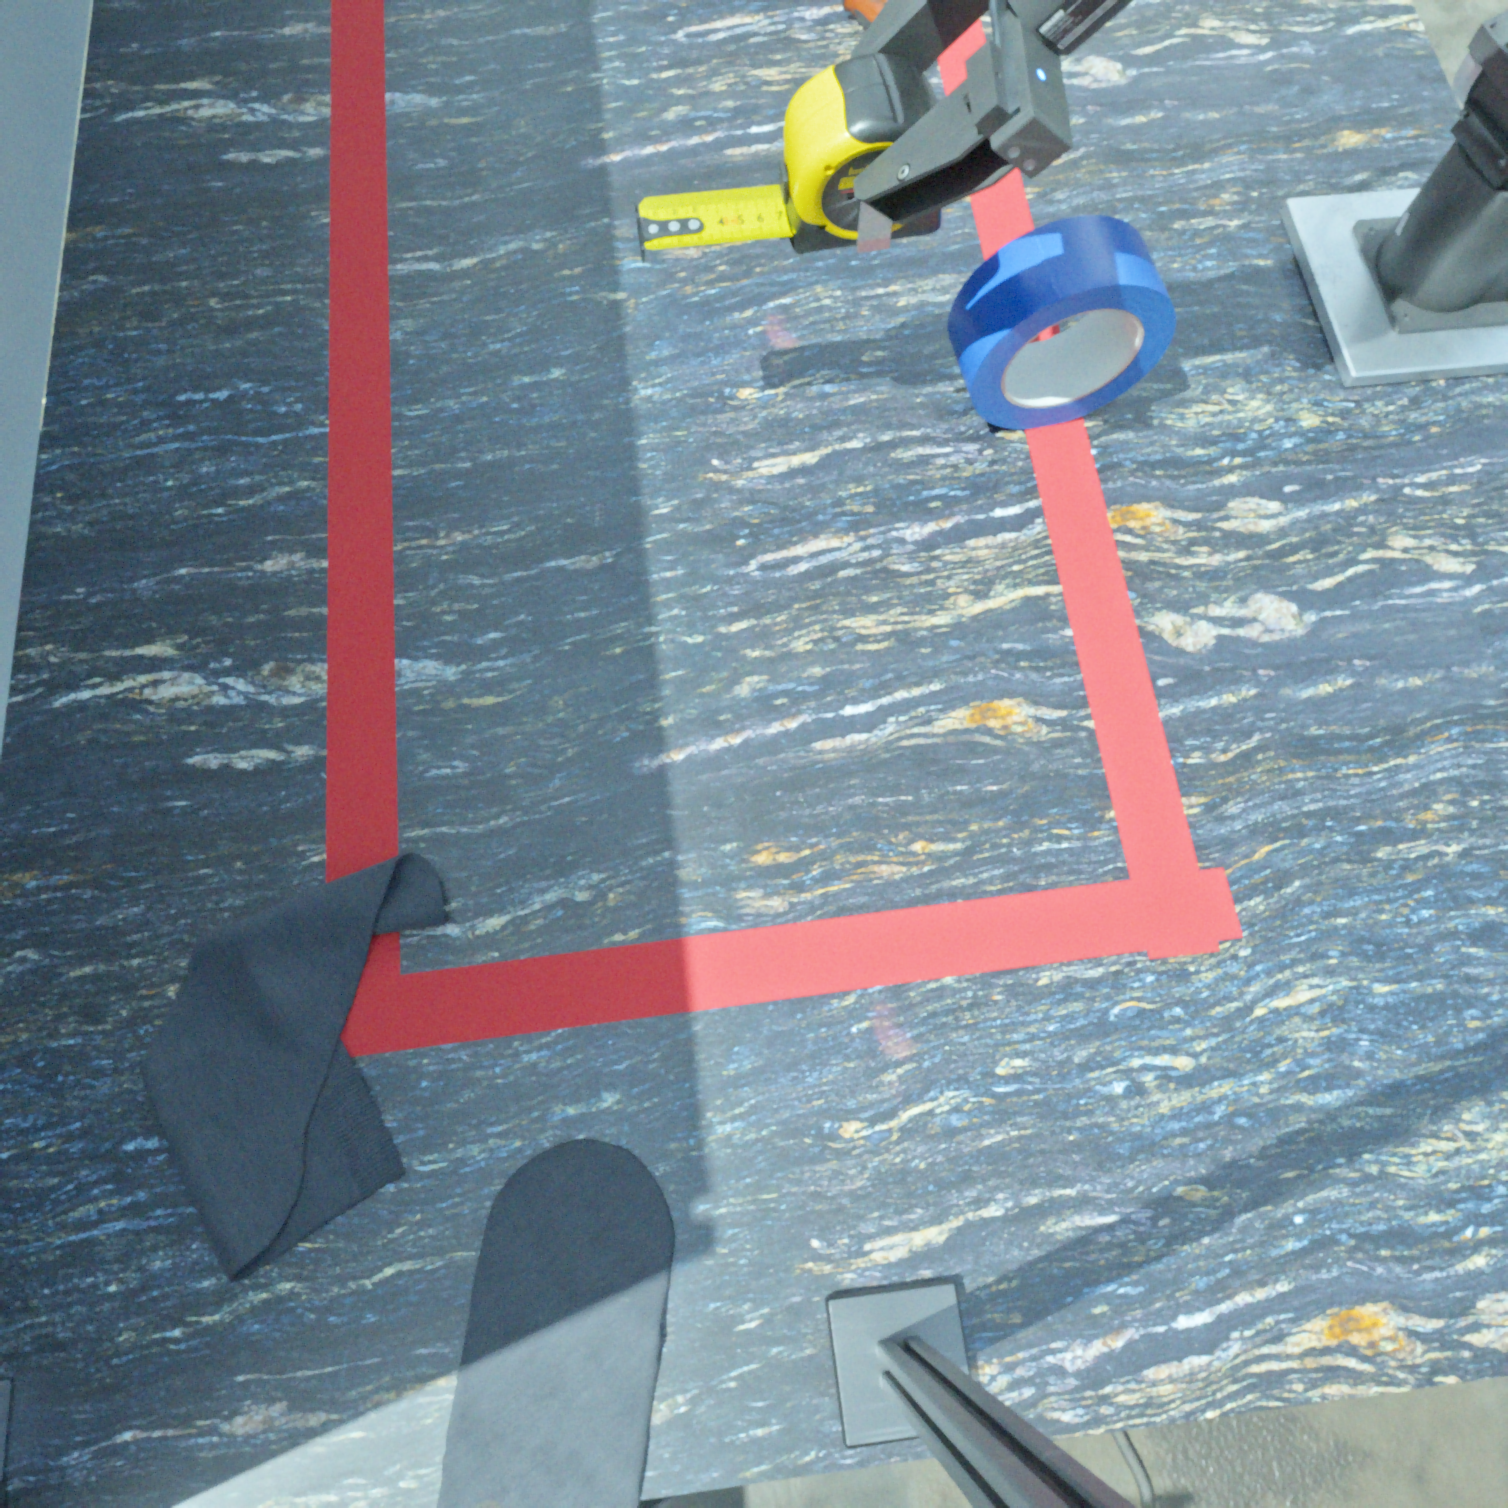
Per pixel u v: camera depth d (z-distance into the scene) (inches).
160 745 24.28
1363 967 23.03
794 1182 21.40
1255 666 25.39
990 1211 21.28
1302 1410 46.39
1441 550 26.53
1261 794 24.31
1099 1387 20.28
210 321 28.27
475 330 28.31
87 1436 19.75
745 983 22.69
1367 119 31.38
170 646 25.11
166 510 26.33
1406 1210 21.41
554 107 31.02
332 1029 22.06
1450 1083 22.25
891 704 24.91
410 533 26.22
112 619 25.32
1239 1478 45.50
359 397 27.53
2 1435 19.58
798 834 23.82
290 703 24.67
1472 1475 45.67
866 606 25.75
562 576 25.89
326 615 25.44
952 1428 13.21
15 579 25.35
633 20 32.26
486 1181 21.32
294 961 22.38
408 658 25.10
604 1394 20.01
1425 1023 22.65
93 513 26.27
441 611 25.53
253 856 23.45
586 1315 20.31
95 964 22.62
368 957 22.75
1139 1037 22.46
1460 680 25.35
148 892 23.15
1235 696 25.12
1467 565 26.40
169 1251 20.80
